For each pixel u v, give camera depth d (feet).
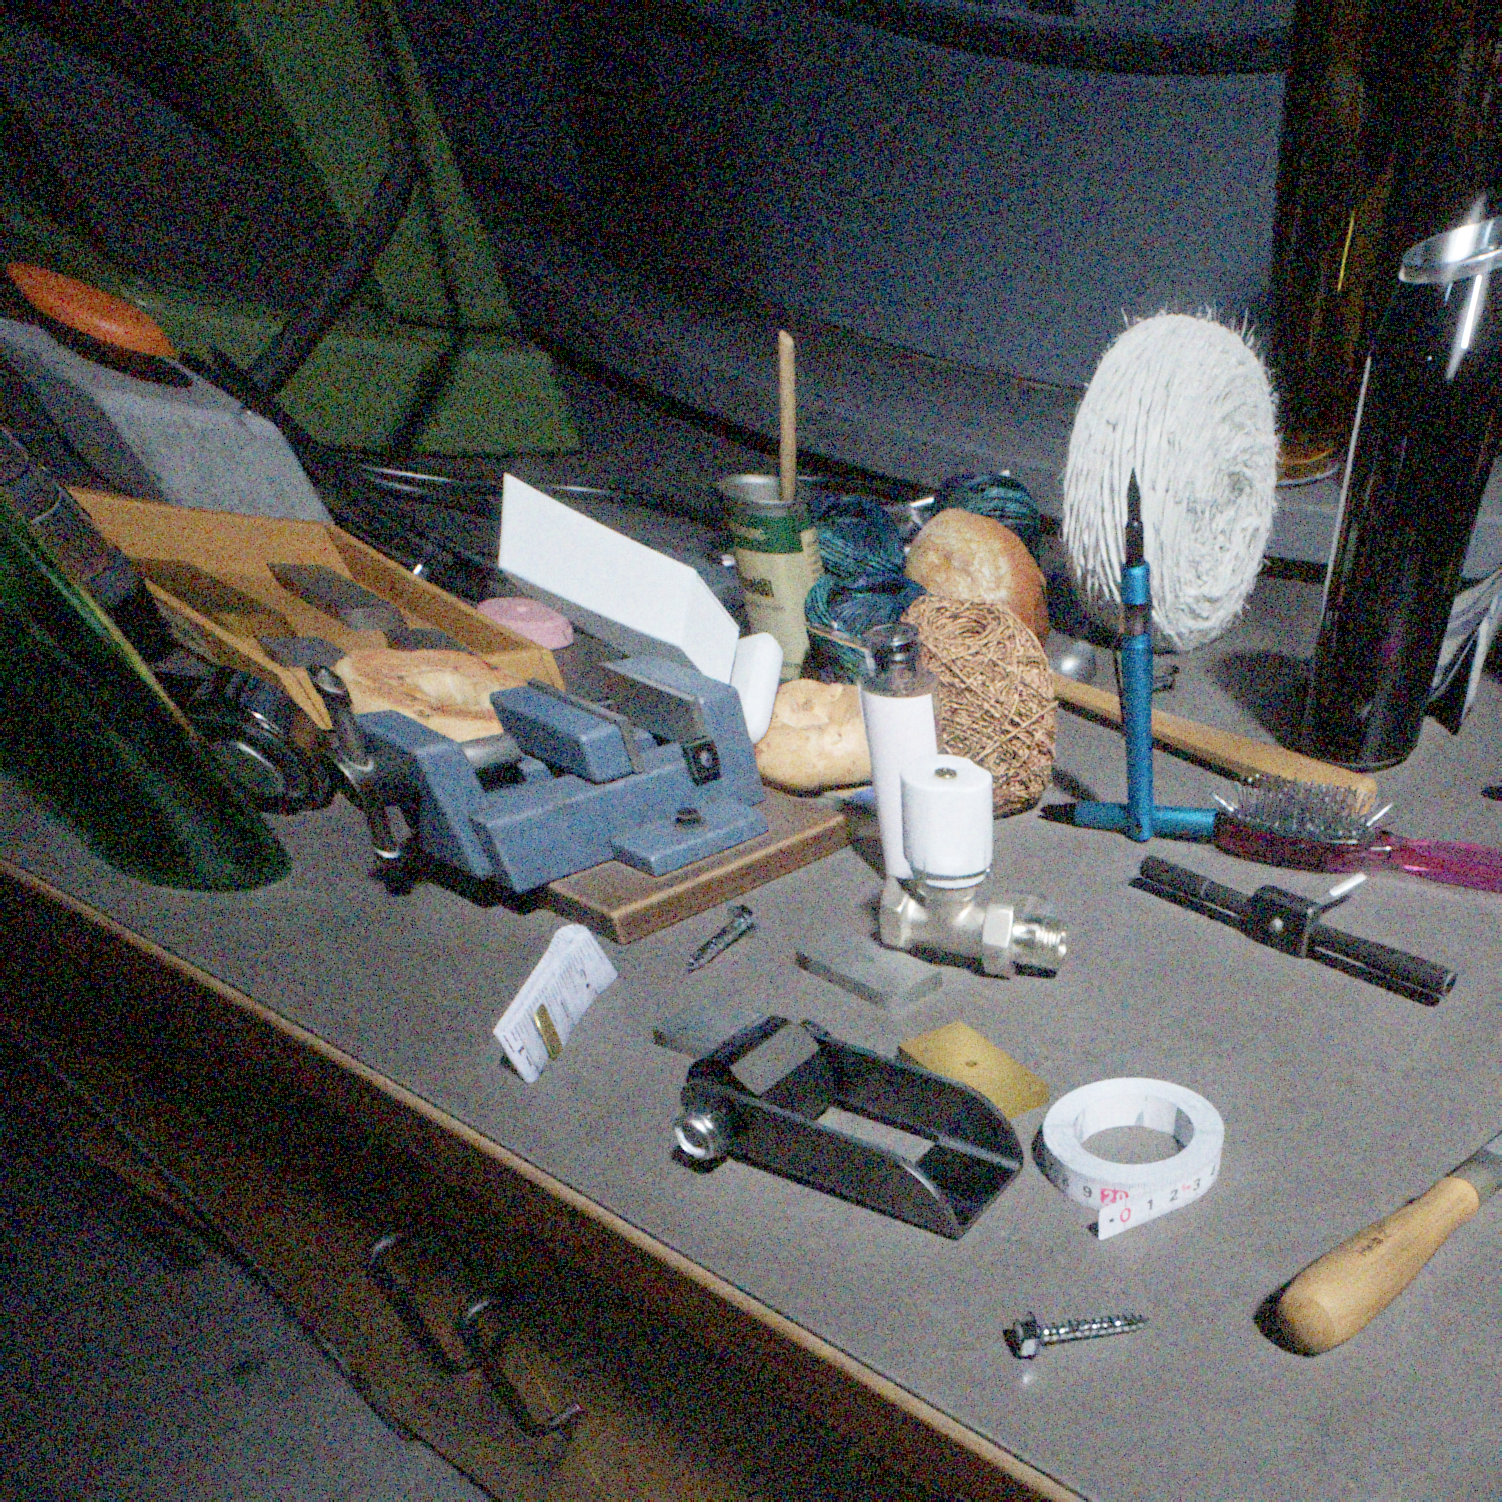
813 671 2.369
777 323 4.103
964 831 1.393
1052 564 2.999
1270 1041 1.425
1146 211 3.420
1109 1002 1.500
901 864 1.700
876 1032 1.450
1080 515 2.368
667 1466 2.232
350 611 2.341
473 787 1.545
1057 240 3.579
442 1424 3.709
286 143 3.141
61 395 2.525
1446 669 2.307
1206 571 2.400
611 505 3.171
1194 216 3.357
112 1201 5.075
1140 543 1.577
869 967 1.516
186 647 2.178
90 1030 2.724
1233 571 2.450
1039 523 2.684
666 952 1.598
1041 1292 1.100
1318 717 1.998
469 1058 1.400
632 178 4.393
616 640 1.848
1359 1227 1.164
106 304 2.512
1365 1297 0.995
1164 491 2.263
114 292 2.888
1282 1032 1.439
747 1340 1.155
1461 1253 1.132
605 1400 2.204
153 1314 5.179
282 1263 3.502
